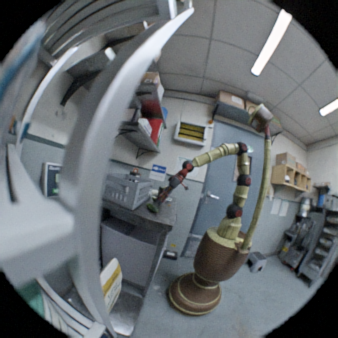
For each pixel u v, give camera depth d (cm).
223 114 132.7
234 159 132.5
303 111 59.8
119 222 81.0
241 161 62.7
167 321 25.2
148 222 55.3
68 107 34.0
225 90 118.1
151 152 145.6
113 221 79.0
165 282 74.6
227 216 63.4
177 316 31.0
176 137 133.4
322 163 60.0
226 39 45.1
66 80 25.5
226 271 41.5
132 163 128.0
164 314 32.9
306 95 37.0
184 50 74.8
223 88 116.0
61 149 37.4
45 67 11.7
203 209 131.3
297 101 56.8
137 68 7.7
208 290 45.8
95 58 20.6
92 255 6.8
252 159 128.6
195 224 130.3
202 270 49.3
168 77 124.9
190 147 140.4
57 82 21.7
